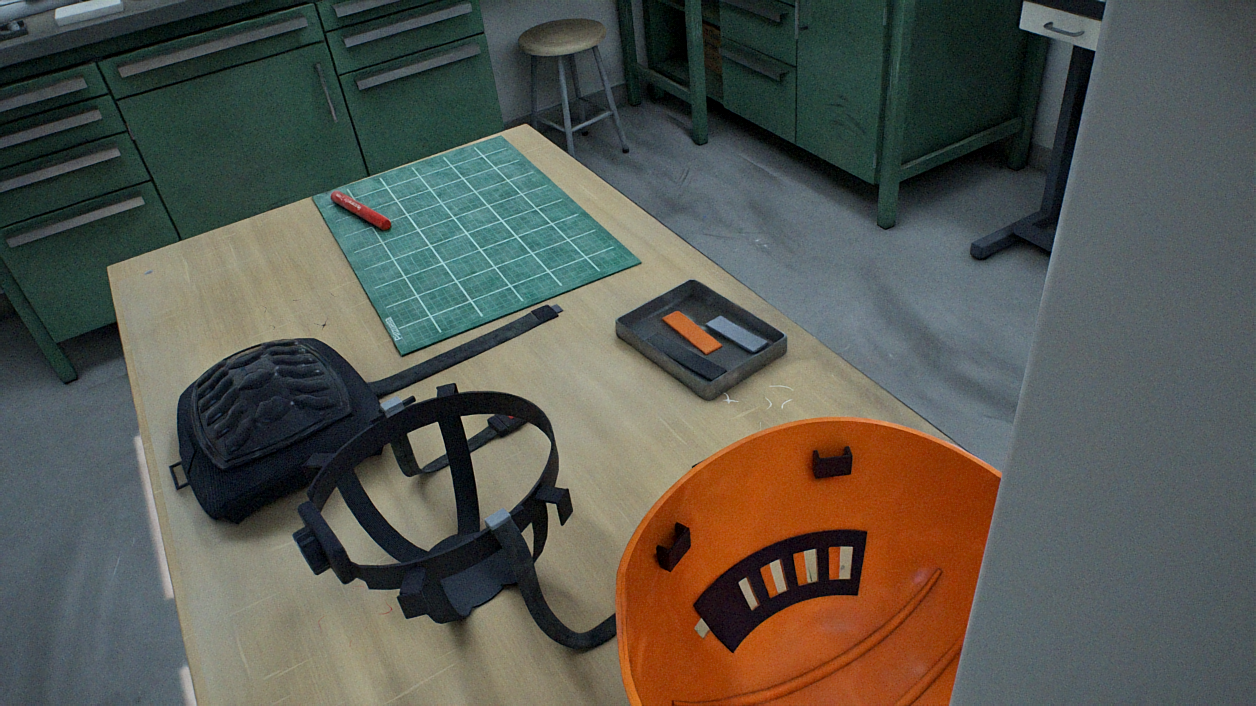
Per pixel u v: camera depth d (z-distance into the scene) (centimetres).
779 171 302.7
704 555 58.2
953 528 59.0
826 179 295.0
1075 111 236.3
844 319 236.1
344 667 67.7
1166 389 14.9
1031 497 18.9
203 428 82.9
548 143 135.3
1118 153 14.0
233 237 123.2
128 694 170.5
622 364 92.3
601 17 337.8
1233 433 14.1
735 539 59.6
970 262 249.8
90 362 259.6
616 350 94.2
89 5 216.2
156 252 122.4
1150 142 13.4
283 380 84.3
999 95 268.4
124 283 116.8
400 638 69.2
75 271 236.5
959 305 235.3
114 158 227.6
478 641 68.2
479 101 270.1
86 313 243.3
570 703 63.4
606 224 114.7
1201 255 13.4
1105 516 17.2
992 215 267.2
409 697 65.1
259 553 77.6
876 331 230.7
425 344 98.3
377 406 87.7
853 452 59.1
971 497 57.3
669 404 86.7
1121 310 15.1
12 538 206.8
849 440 58.5
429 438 86.7
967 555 58.7
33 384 254.2
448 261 111.3
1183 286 13.9
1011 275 243.0
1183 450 15.1
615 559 72.9
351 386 87.9
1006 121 274.6
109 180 229.6
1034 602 20.2
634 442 83.2
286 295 110.0
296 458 79.2
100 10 213.6
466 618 70.0
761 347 90.9
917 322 231.7
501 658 66.8
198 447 82.9
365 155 260.7
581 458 82.3
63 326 242.0
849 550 71.0
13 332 277.3
